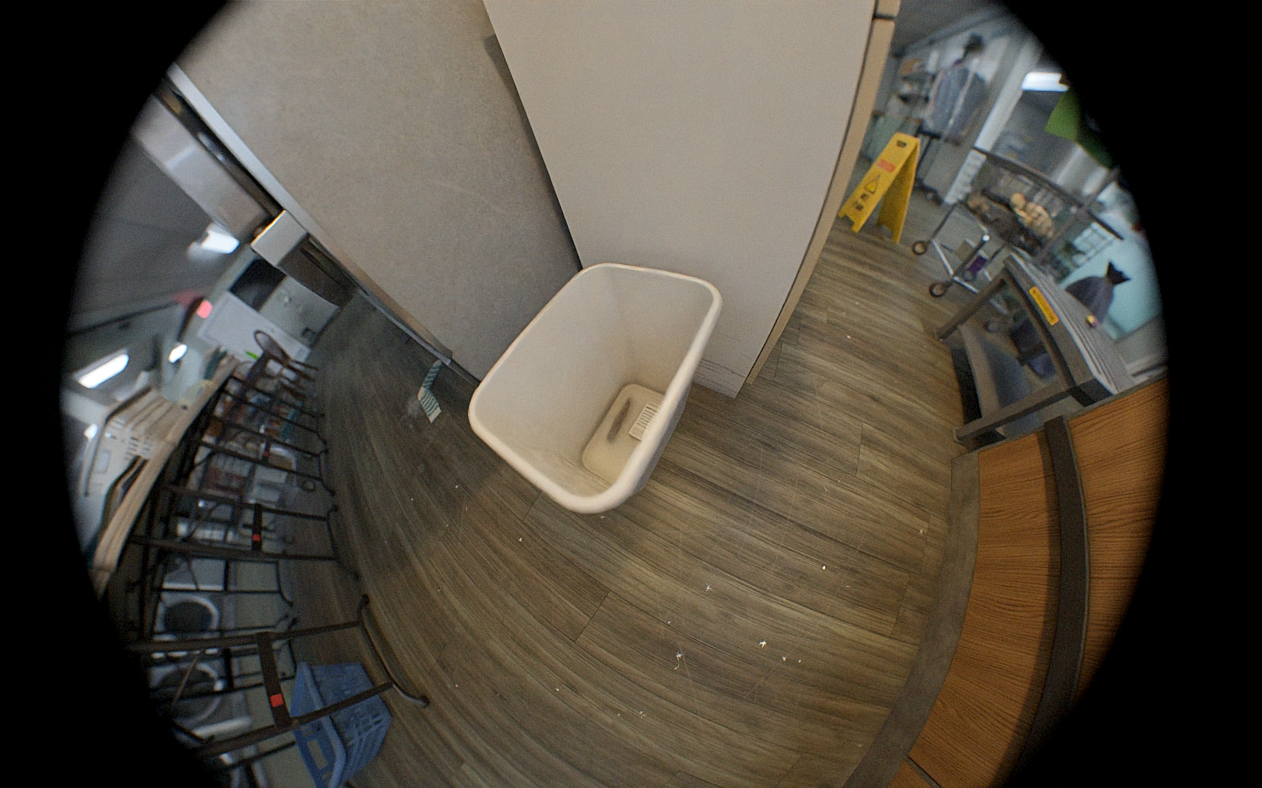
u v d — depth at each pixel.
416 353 1.124
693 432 0.600
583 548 0.522
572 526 0.553
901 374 0.499
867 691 0.176
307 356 2.816
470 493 0.652
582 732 0.281
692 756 0.211
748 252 0.276
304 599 0.521
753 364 0.464
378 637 0.436
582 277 0.383
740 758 0.182
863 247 0.803
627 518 0.537
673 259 0.359
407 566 0.565
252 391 0.728
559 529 0.555
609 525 0.537
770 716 0.227
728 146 0.171
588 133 0.220
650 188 0.266
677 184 0.243
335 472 0.879
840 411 0.519
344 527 0.691
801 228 0.204
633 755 0.234
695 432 0.599
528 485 0.628
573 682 0.358
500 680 0.370
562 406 0.481
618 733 0.273
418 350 1.132
